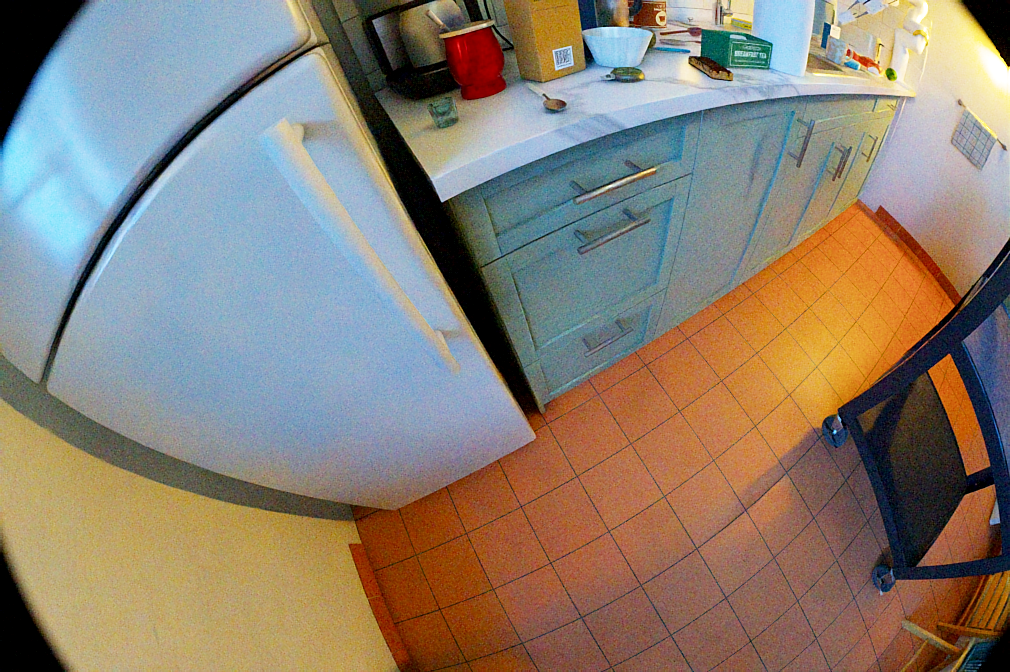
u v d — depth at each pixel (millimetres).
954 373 701
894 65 460
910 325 897
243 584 450
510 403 723
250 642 357
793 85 353
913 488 501
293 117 169
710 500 865
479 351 519
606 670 673
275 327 298
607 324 786
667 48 431
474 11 349
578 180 428
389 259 315
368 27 397
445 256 1126
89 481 197
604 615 767
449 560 924
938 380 735
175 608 249
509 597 841
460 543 947
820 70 408
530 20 308
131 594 172
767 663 542
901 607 403
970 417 569
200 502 467
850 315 1015
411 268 338
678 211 567
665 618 722
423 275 353
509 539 932
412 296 368
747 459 893
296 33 122
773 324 1085
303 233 245
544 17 310
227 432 361
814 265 1165
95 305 135
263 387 346
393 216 282
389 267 323
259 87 139
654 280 746
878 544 590
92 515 174
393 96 524
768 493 824
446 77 428
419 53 414
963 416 597
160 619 200
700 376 1060
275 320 292
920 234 947
